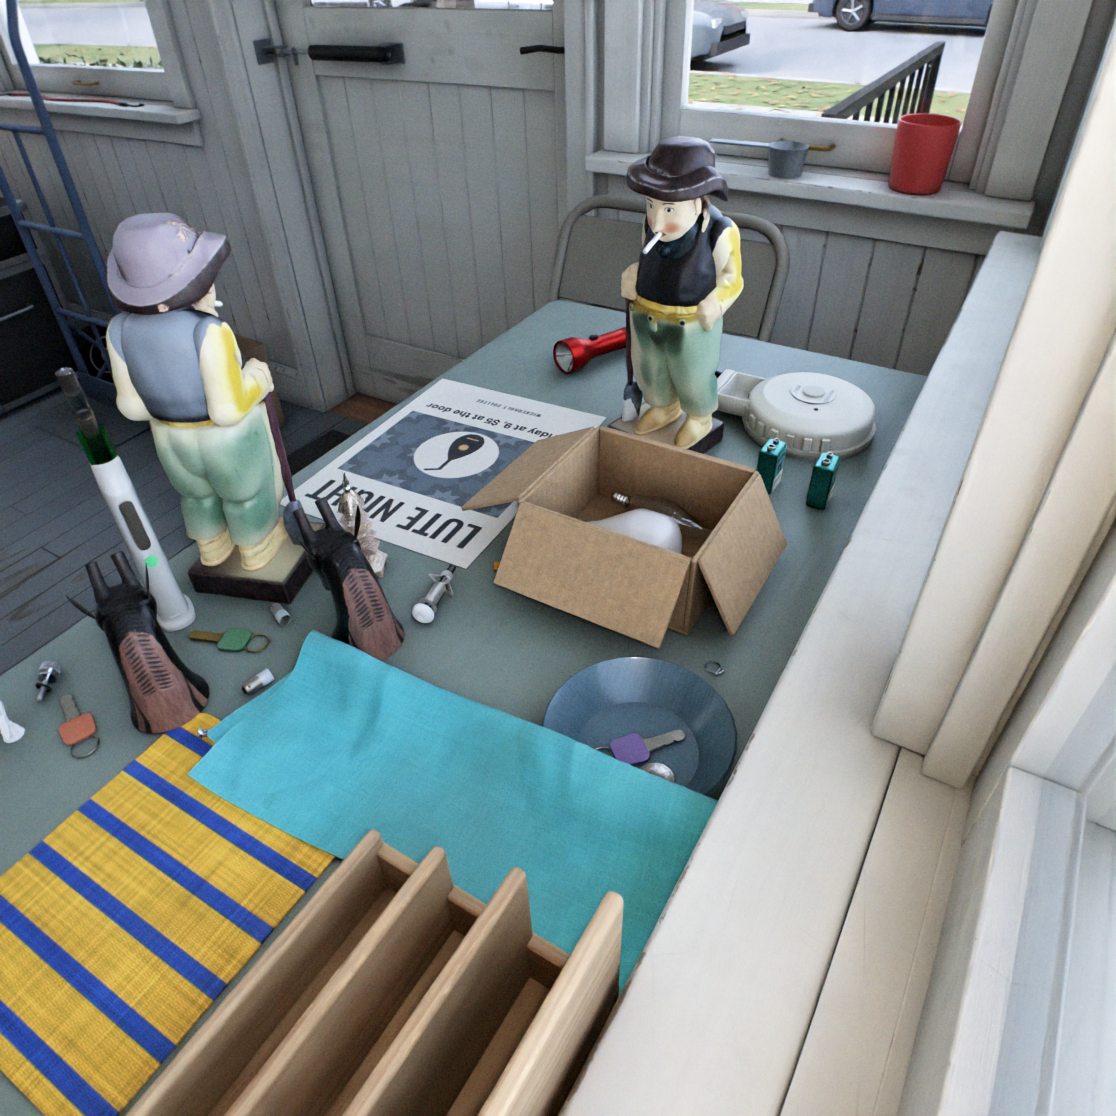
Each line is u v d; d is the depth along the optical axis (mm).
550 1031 269
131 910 440
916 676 390
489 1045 374
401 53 1724
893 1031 317
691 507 686
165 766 516
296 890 447
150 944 425
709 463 649
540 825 471
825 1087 302
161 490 2110
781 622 605
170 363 515
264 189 2003
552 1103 311
